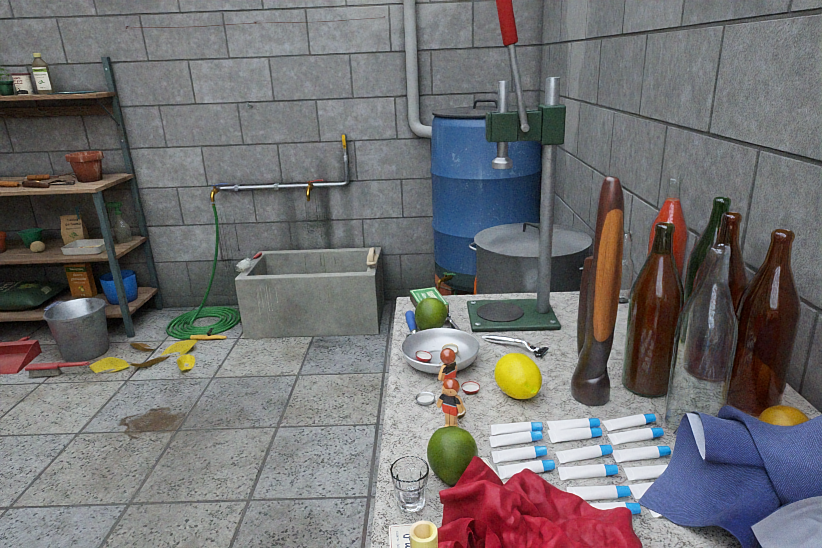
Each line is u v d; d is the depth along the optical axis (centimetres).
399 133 308.7
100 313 286.3
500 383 96.2
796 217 95.5
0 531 182.5
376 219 326.0
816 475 66.4
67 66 299.1
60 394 258.1
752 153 107.5
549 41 273.9
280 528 178.1
